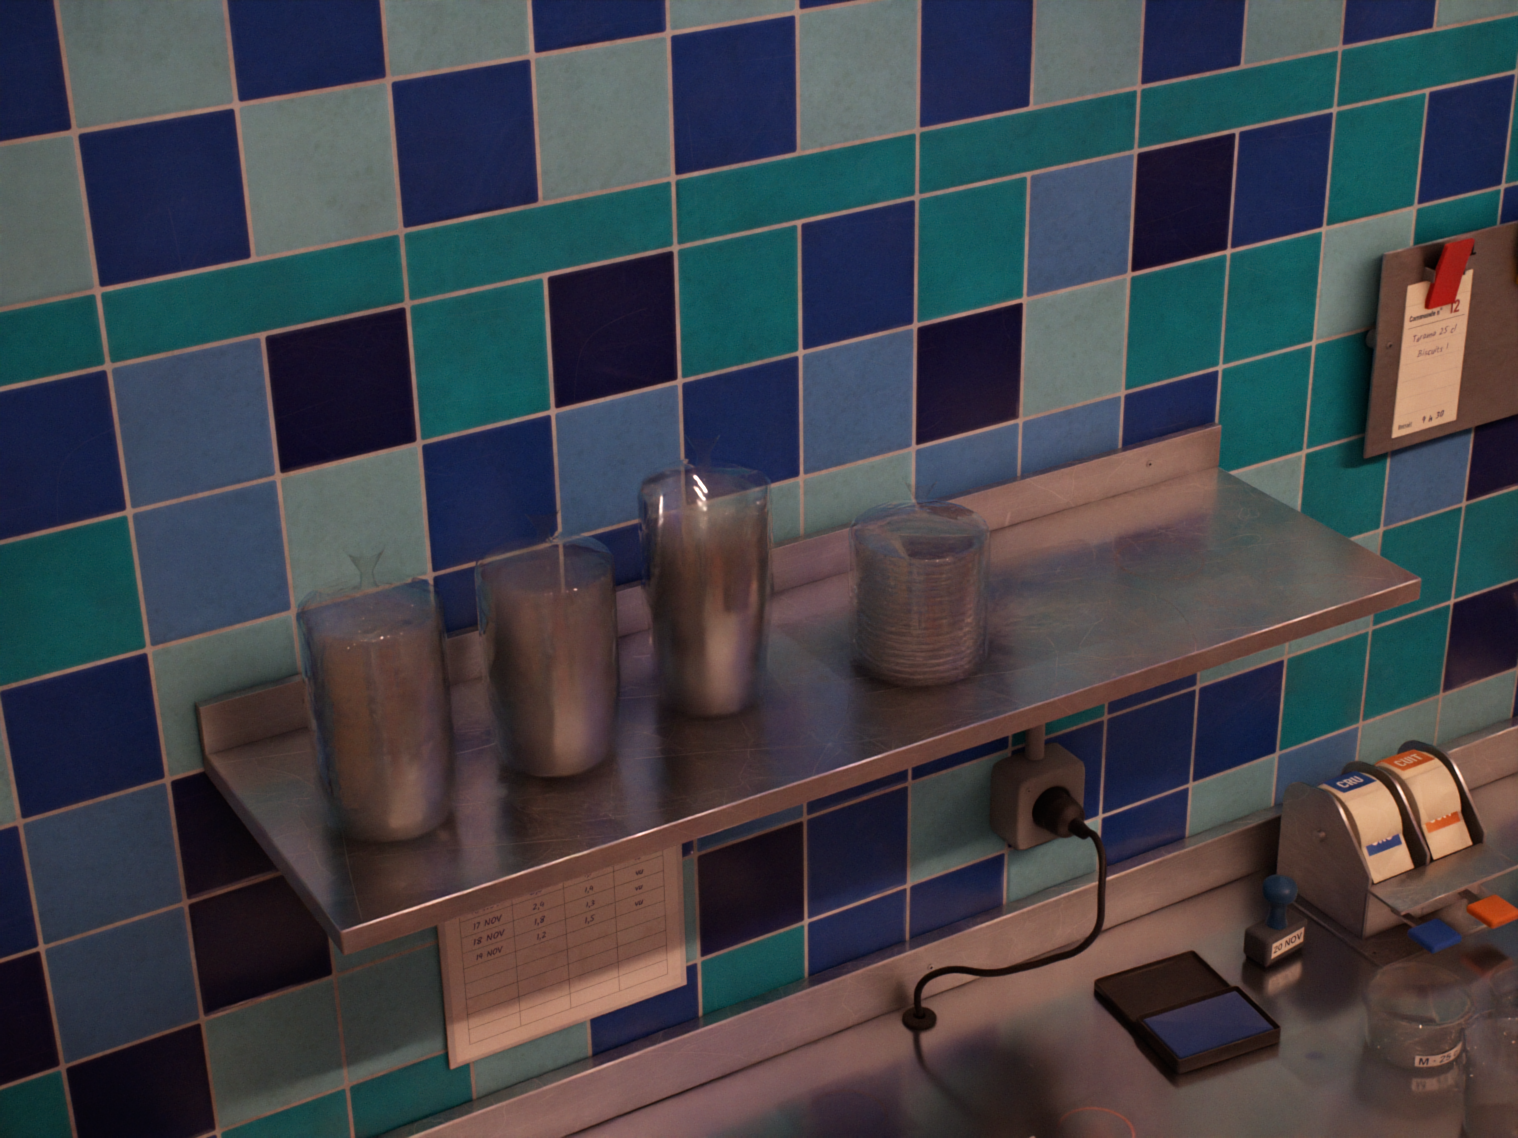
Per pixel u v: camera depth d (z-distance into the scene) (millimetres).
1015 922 2349
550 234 1832
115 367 1698
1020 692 1905
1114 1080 2219
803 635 1989
